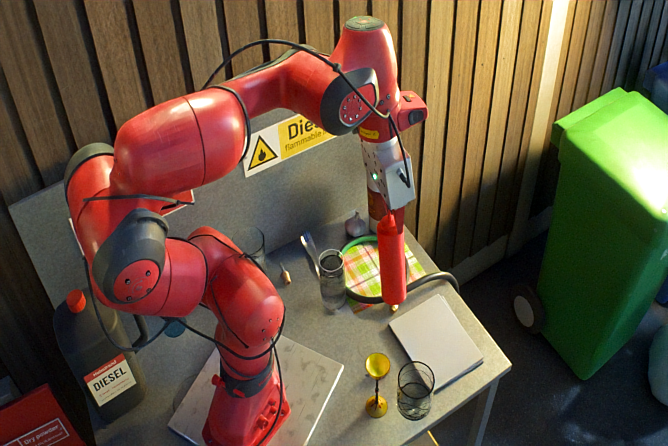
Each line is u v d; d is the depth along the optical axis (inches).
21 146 45.89
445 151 77.58
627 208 64.18
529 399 85.06
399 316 56.18
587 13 79.64
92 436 69.02
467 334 53.73
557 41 78.57
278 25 54.12
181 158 28.31
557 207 77.59
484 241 96.09
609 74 91.45
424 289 58.22
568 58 82.19
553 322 87.52
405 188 39.56
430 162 77.16
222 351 43.46
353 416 49.36
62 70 44.58
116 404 48.00
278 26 54.18
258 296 38.16
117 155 27.81
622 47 89.46
